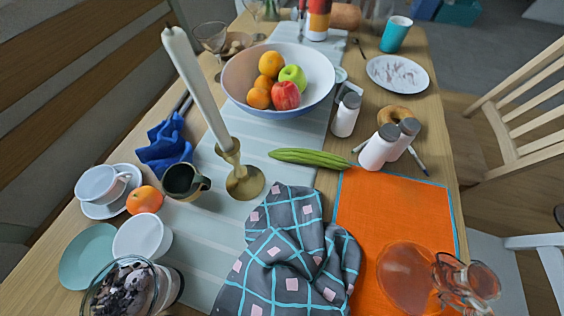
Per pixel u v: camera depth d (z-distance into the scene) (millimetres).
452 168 415
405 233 343
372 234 343
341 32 730
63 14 571
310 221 344
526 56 1968
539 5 2322
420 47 677
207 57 652
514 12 2570
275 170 417
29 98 563
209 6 1227
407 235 341
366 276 309
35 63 541
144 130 484
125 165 408
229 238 346
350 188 391
